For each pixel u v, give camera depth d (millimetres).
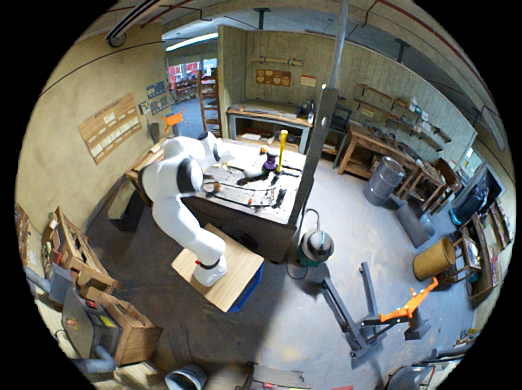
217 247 579
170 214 375
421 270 1320
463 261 1334
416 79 1139
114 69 979
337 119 2169
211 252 566
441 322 758
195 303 1276
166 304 1205
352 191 2416
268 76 2254
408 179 2076
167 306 1193
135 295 1170
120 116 1648
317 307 1324
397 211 2102
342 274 1551
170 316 1130
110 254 1394
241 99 2636
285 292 1431
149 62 1565
